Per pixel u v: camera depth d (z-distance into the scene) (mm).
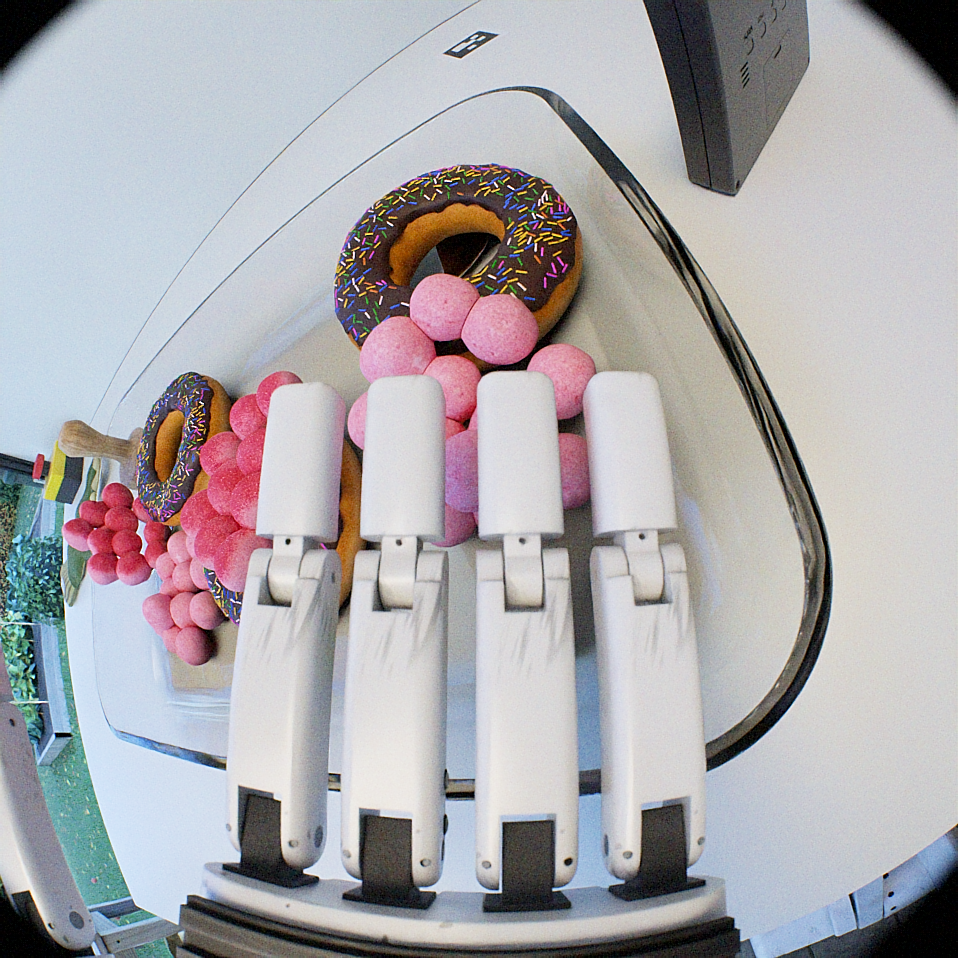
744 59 90
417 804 51
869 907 224
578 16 221
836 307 117
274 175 379
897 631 90
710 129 115
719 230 145
